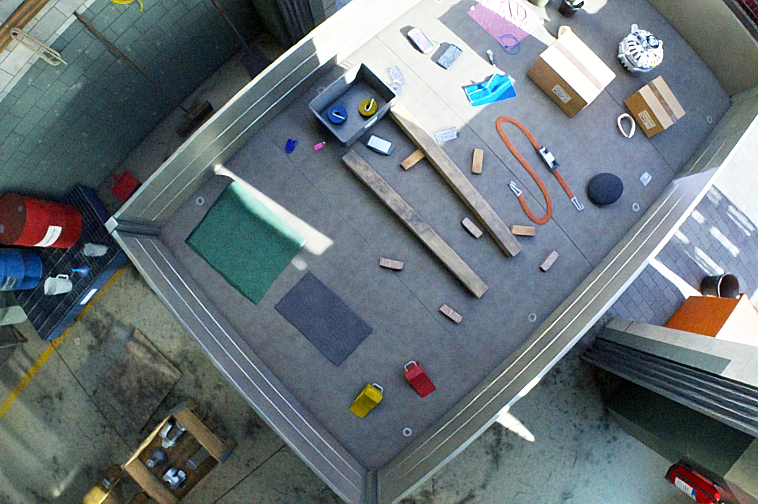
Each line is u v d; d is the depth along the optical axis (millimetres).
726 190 3010
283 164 2062
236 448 2930
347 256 2041
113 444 2927
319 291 2029
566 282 2033
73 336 2967
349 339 2019
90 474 2914
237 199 2029
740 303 2317
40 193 2489
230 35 2828
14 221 2144
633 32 1906
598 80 1854
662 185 2055
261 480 2918
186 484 2763
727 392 1544
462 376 2014
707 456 1793
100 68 2127
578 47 1864
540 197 2052
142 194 1678
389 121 2070
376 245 2043
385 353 2020
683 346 2029
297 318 2024
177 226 2049
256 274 2034
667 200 1911
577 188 2054
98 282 2776
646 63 1915
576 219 2047
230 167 2062
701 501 1731
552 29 2094
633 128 2044
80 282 2687
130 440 2930
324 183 2057
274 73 1720
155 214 1911
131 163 3027
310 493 2914
